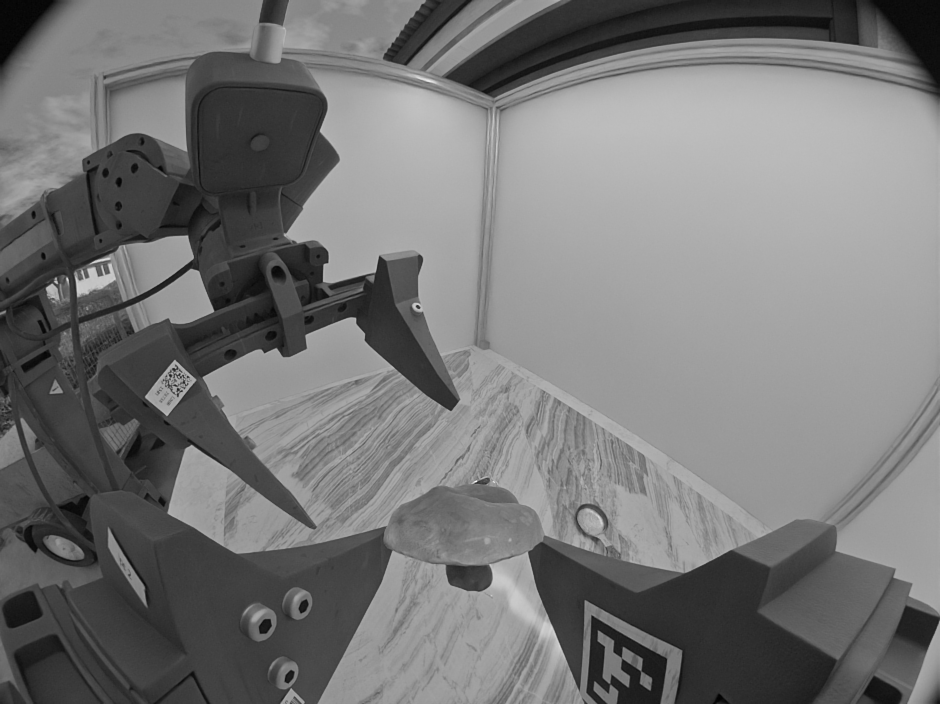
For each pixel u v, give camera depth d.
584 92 0.301
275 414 0.524
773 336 0.235
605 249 0.448
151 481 0.914
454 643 0.208
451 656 0.196
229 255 0.074
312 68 0.231
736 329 0.288
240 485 0.348
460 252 0.694
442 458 0.452
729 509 0.323
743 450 0.313
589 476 0.421
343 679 0.159
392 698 0.151
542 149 0.451
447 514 0.067
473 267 0.748
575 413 0.584
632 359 0.482
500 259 0.708
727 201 0.223
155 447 1.126
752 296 0.249
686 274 0.334
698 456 0.398
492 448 0.479
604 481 0.410
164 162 0.050
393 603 0.243
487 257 0.732
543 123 0.411
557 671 0.176
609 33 0.287
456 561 0.055
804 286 0.169
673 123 0.222
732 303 0.282
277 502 0.058
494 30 0.197
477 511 0.067
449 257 0.683
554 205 0.499
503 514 0.067
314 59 0.209
